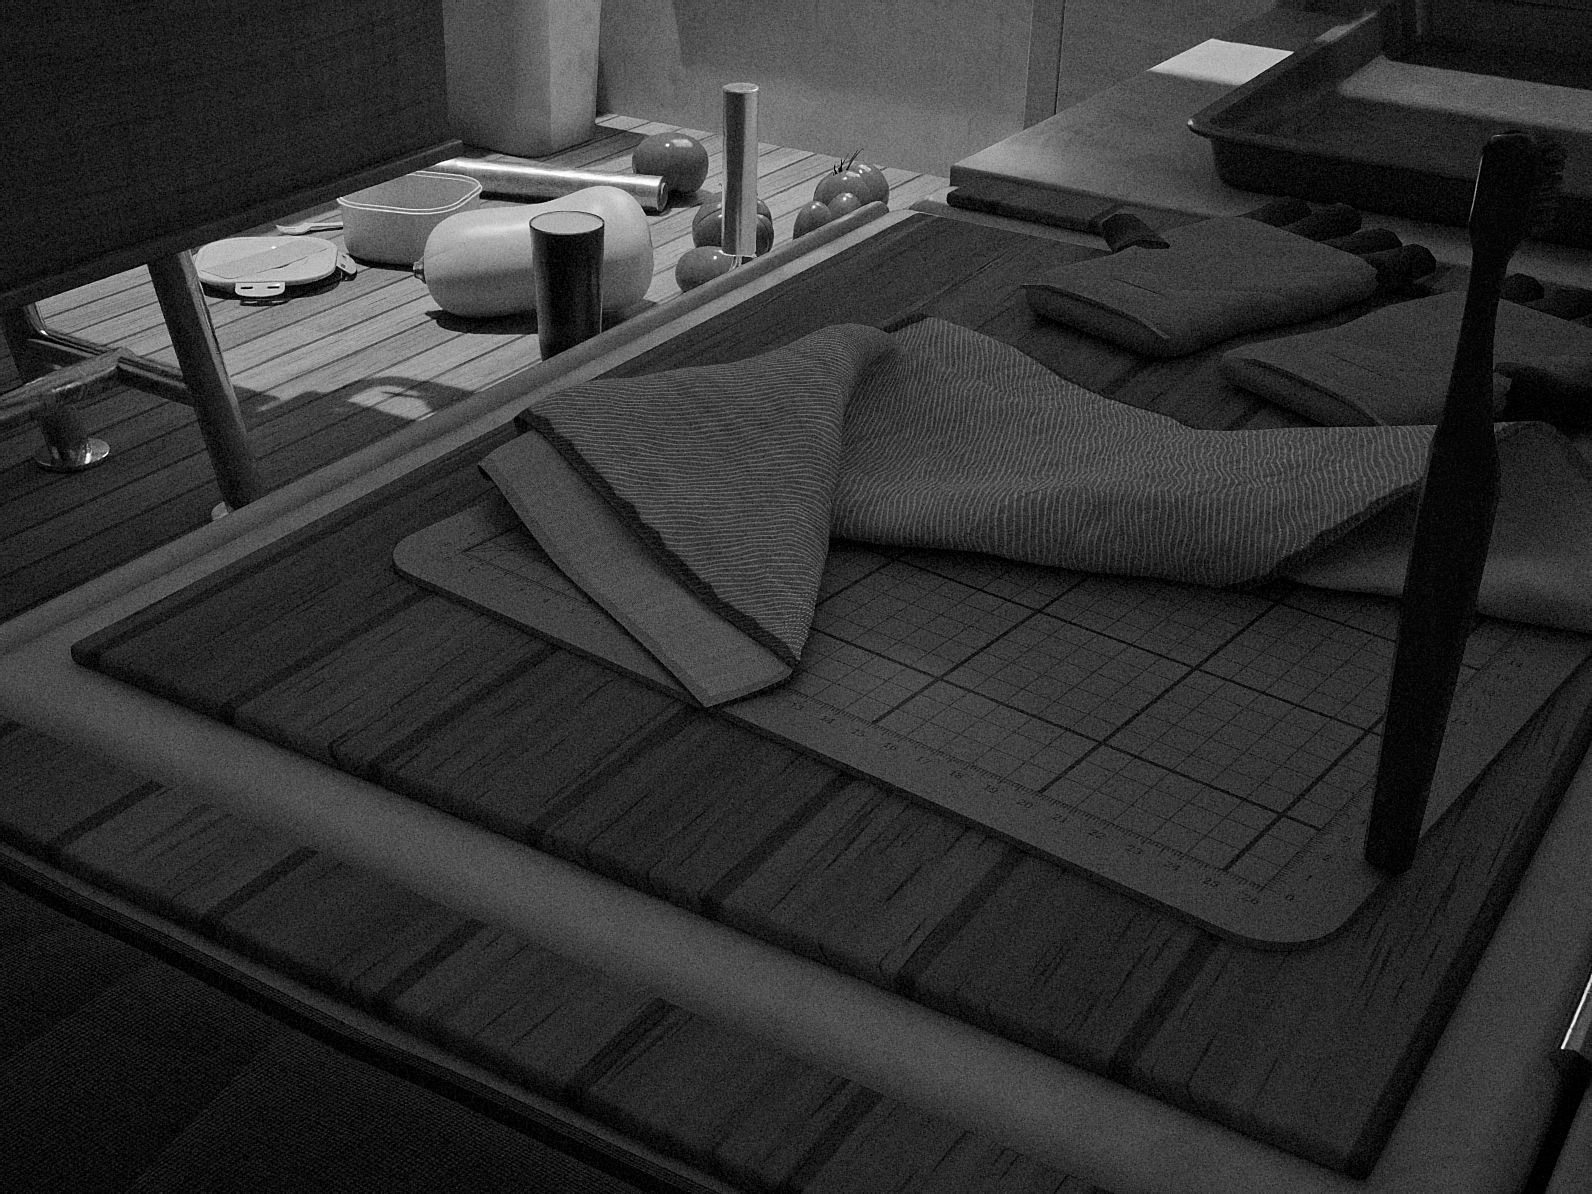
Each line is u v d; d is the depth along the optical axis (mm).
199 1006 360
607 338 786
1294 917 453
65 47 1188
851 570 598
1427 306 776
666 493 601
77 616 587
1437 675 441
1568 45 1207
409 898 456
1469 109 1098
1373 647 565
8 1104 330
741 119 1695
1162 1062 413
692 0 2533
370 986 428
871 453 659
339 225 2208
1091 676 546
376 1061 358
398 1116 334
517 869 477
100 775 496
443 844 485
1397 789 458
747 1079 406
